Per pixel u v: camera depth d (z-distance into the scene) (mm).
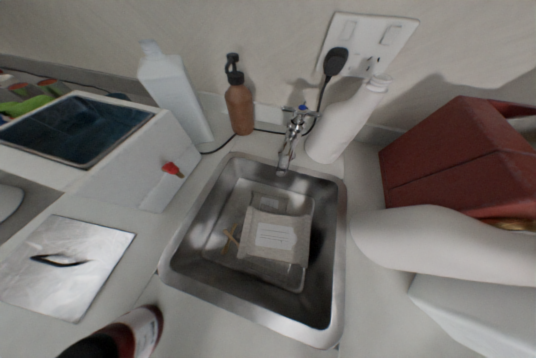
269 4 216
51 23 353
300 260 305
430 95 256
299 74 289
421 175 222
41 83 432
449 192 180
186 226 253
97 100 216
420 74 235
